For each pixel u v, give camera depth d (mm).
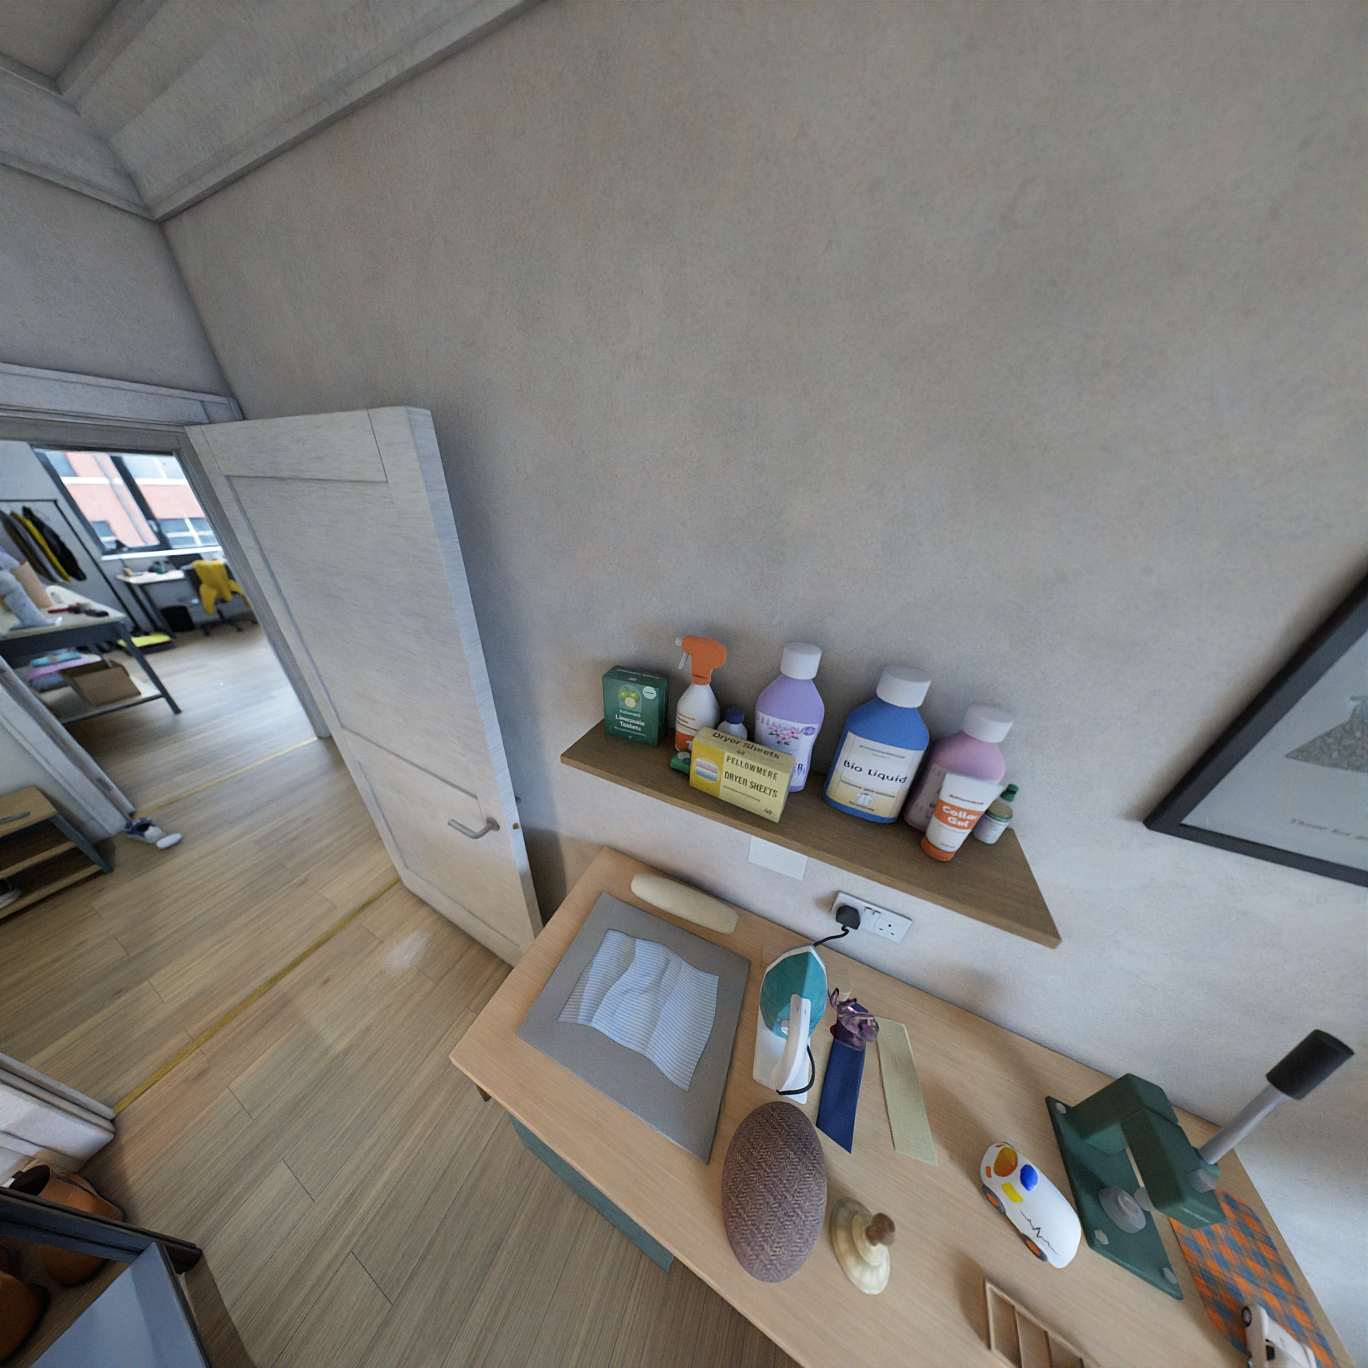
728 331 523
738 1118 687
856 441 512
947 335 437
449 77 539
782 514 588
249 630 5065
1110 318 384
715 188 469
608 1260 1026
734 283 499
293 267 793
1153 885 580
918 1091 724
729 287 503
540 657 965
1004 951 740
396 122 593
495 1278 998
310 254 762
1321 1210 681
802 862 869
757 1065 735
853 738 598
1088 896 629
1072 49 335
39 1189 1045
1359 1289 713
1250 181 325
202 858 2057
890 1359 499
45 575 3915
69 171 791
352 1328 934
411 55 538
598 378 622
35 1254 1009
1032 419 435
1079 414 419
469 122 552
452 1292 979
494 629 997
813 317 479
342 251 728
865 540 555
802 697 610
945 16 354
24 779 1892
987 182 382
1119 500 433
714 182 467
